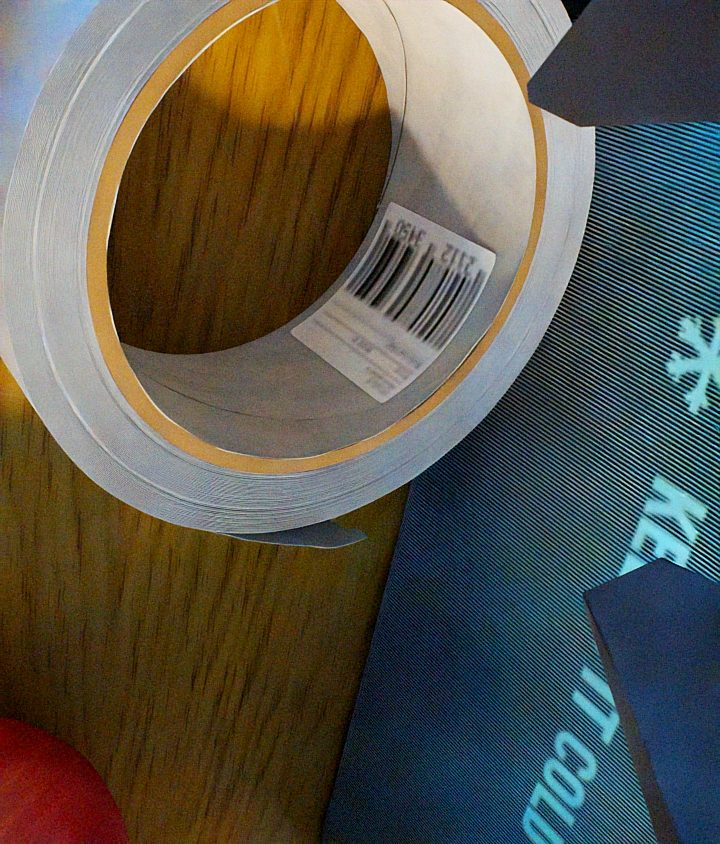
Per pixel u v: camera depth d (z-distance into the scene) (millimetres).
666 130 179
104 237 133
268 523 174
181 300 196
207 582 235
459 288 190
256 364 202
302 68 187
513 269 181
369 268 210
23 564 203
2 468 191
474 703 240
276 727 276
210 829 281
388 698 270
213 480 163
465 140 185
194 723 256
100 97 123
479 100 174
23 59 127
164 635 235
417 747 261
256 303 207
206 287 198
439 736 253
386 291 204
